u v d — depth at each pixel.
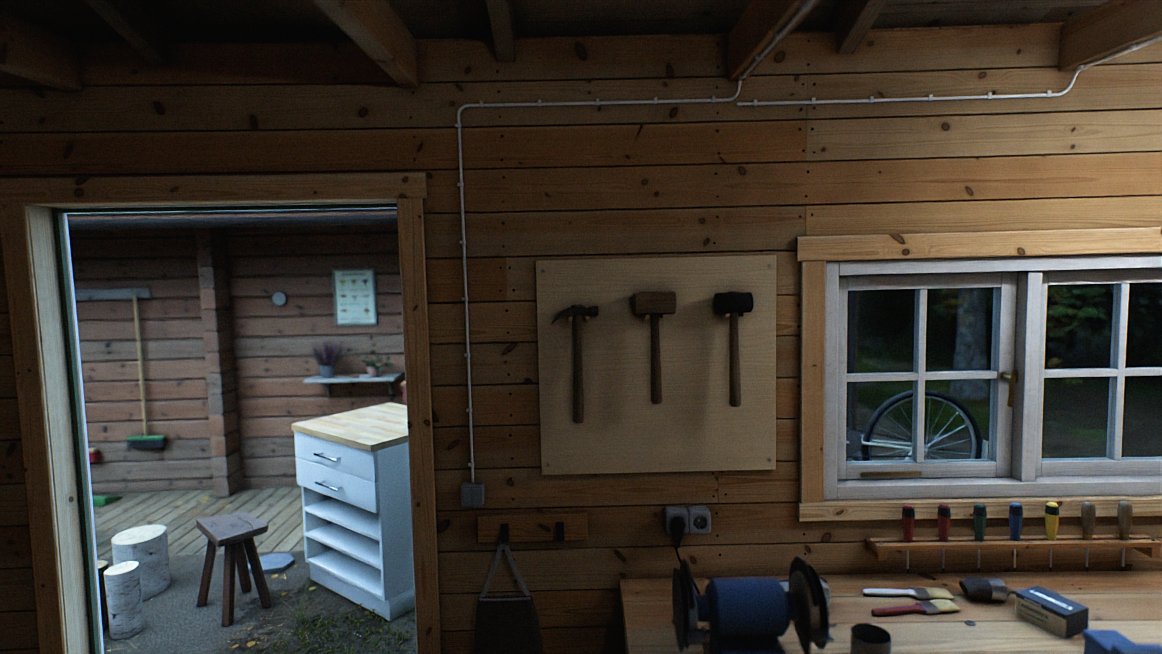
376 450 3.300
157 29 1.778
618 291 1.877
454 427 1.922
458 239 1.873
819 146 1.861
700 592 1.872
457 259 1.877
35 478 1.904
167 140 1.841
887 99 1.841
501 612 1.890
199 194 1.836
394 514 3.399
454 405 1.913
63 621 1.948
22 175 1.852
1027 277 1.913
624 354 1.893
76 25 1.851
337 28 1.874
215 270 5.152
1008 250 1.873
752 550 1.962
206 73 1.825
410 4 1.787
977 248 1.872
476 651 1.905
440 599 1.965
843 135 1.859
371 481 3.317
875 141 1.861
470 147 1.850
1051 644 1.612
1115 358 1.990
